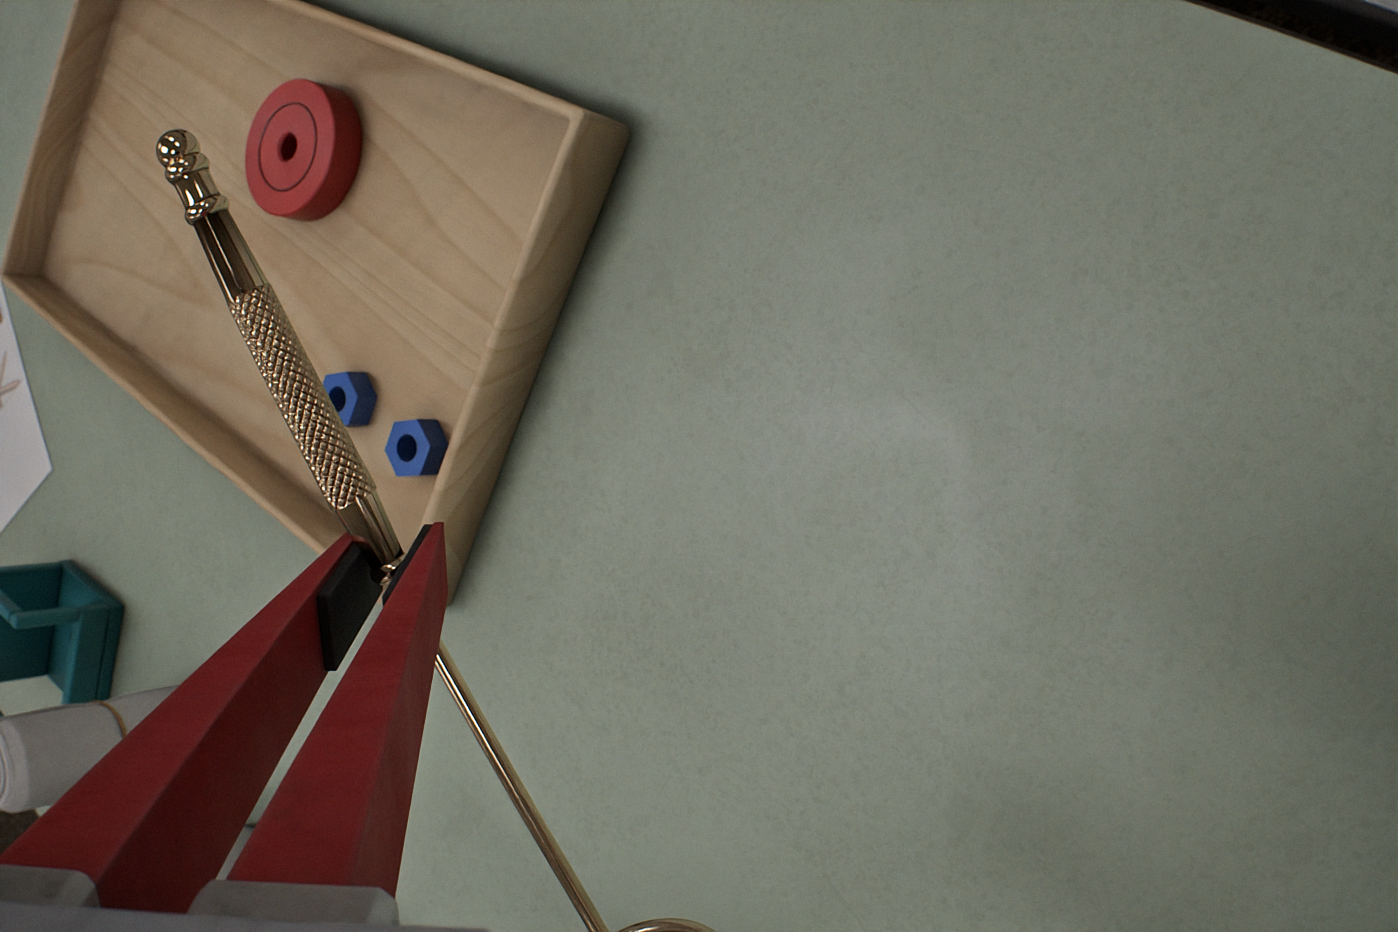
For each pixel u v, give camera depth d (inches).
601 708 16.46
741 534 15.25
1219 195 12.09
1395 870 11.13
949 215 13.73
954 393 13.73
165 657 22.05
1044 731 13.17
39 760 17.73
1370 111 11.23
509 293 15.73
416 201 18.00
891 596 14.17
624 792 16.27
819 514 14.67
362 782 4.64
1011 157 13.32
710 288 15.46
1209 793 12.18
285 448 19.68
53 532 24.32
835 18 14.46
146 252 21.96
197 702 5.27
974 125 13.54
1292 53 11.63
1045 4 13.05
